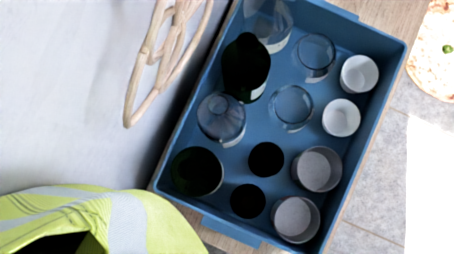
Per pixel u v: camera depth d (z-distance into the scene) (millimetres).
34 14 339
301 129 991
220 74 1001
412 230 1429
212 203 977
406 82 1473
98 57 492
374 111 880
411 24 1018
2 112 353
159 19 405
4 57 325
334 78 1001
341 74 942
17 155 407
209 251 1426
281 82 1001
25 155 422
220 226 846
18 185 433
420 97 1468
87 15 424
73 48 426
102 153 649
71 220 183
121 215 247
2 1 294
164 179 895
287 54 1006
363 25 855
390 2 1023
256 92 889
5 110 356
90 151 596
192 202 895
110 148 676
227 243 975
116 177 778
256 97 946
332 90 999
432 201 1437
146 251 296
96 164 643
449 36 1478
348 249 1424
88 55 466
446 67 1467
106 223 200
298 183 919
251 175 983
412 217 1433
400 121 1461
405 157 1450
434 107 1465
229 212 975
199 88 844
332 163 947
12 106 364
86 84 492
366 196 1439
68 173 552
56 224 176
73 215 188
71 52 426
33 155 439
